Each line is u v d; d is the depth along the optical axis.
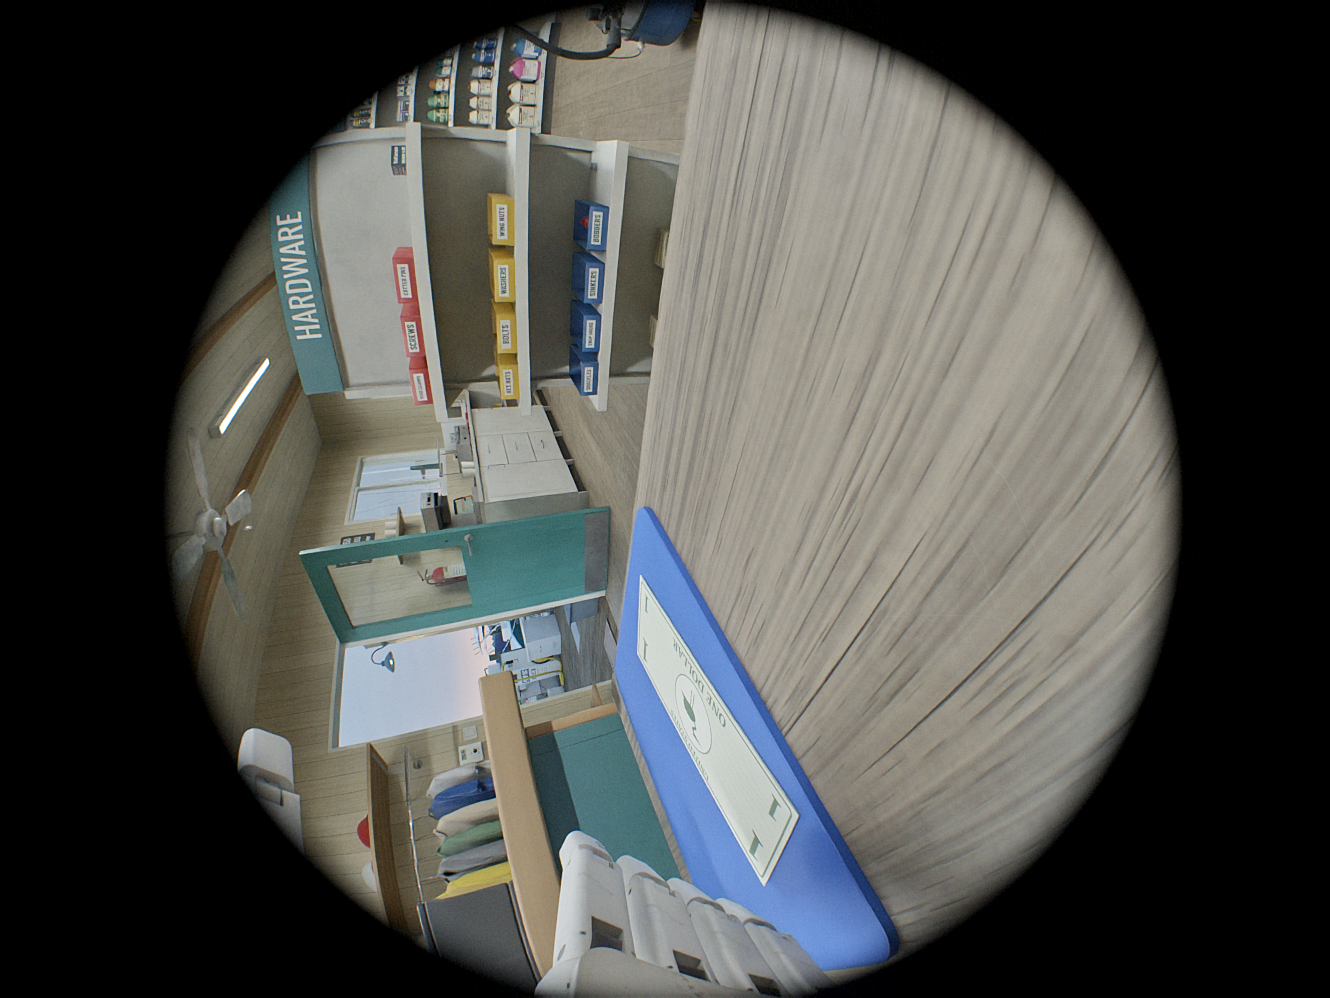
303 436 4.170
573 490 3.831
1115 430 0.060
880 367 0.101
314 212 1.084
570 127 2.994
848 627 0.123
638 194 1.433
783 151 0.116
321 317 1.247
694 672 0.215
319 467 4.407
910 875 0.107
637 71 1.883
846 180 0.099
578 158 1.295
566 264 1.490
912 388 0.094
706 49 0.137
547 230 1.397
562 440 4.584
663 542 0.231
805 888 0.149
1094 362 0.061
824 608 0.131
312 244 1.115
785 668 0.153
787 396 0.133
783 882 0.163
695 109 0.152
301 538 3.616
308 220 1.070
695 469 0.195
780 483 0.142
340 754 2.371
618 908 0.092
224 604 2.338
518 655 7.569
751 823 0.180
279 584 3.205
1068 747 0.070
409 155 0.934
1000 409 0.077
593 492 3.717
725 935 0.101
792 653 0.148
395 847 2.061
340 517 3.900
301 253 1.114
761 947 0.108
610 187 1.191
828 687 0.134
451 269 1.354
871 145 0.091
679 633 0.228
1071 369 0.065
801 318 0.123
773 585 0.153
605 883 0.102
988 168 0.069
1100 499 0.064
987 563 0.084
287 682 2.626
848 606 0.122
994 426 0.079
